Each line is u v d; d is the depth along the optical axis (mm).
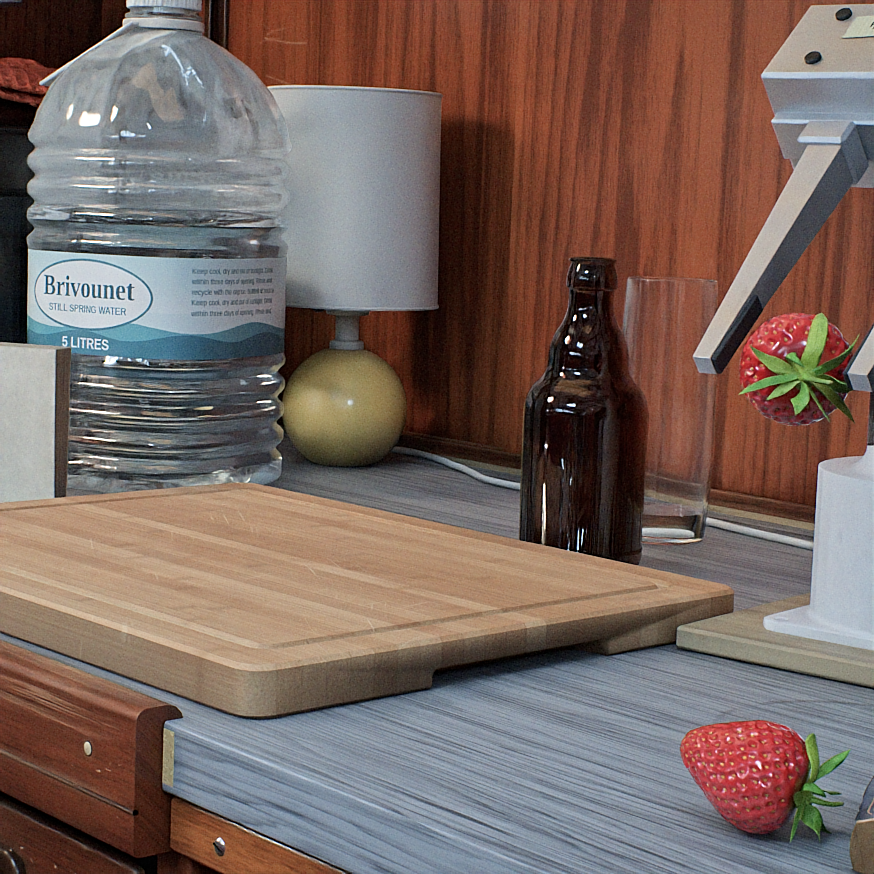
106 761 787
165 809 784
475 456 1536
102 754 789
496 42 1525
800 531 1290
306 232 1452
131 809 775
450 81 1566
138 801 775
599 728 791
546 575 989
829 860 642
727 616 959
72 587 920
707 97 1351
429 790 700
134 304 1304
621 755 753
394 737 766
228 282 1324
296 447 1516
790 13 1295
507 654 869
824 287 1286
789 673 896
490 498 1380
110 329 1312
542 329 1481
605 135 1423
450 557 1028
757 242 690
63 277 1326
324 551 1031
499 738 770
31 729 830
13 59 1700
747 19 1322
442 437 1595
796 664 894
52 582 932
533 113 1477
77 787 804
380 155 1444
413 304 1472
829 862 640
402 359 1627
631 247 1410
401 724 785
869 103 710
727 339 662
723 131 1342
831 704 843
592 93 1431
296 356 1733
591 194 1437
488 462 1526
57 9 1871
